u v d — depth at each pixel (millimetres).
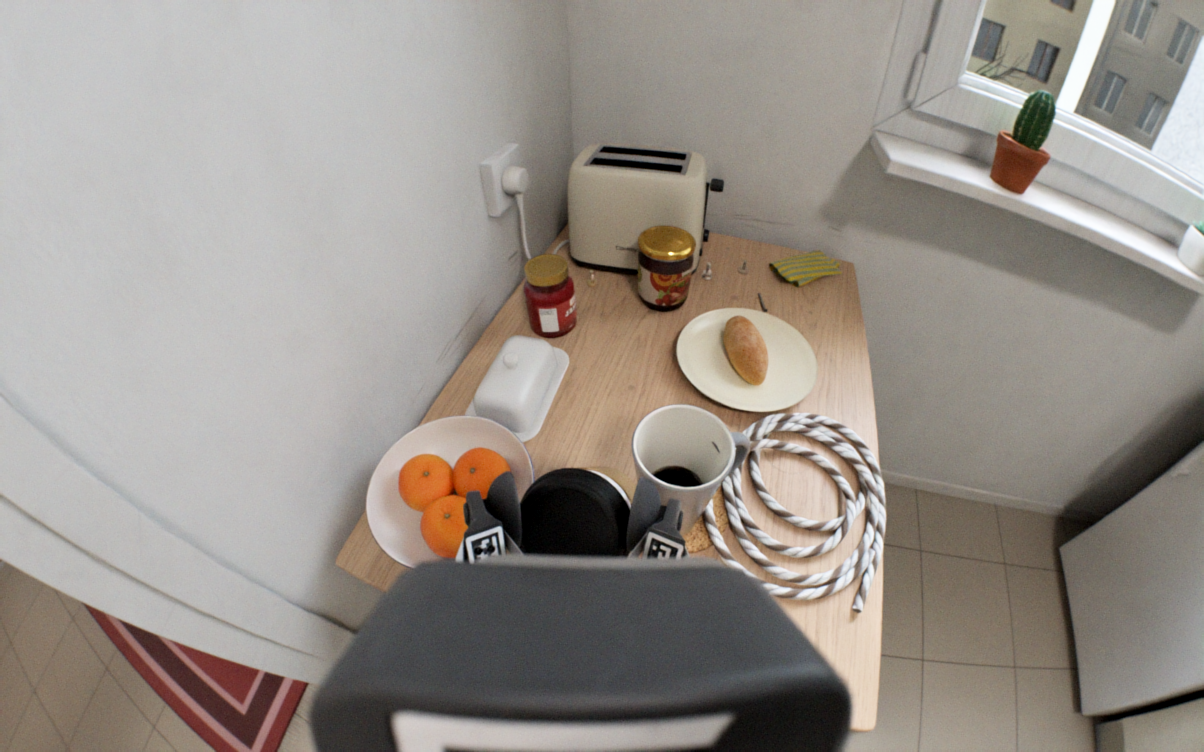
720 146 760
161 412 224
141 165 173
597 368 612
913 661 935
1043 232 645
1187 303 572
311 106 288
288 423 349
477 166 553
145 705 699
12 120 88
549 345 576
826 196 766
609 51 681
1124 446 890
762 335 651
